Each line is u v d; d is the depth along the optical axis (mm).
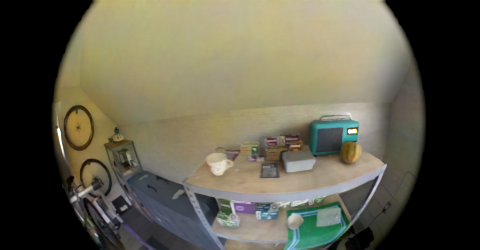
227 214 477
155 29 271
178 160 883
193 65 435
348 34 202
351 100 462
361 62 263
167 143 881
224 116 697
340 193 576
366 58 232
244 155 555
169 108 711
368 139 458
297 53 347
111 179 842
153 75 471
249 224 462
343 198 570
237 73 462
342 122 347
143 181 788
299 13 219
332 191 226
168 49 360
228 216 463
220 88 541
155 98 628
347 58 285
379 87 299
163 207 583
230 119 691
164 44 338
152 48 342
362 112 455
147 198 660
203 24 288
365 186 484
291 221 409
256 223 463
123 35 235
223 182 356
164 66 431
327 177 269
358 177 196
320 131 379
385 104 351
